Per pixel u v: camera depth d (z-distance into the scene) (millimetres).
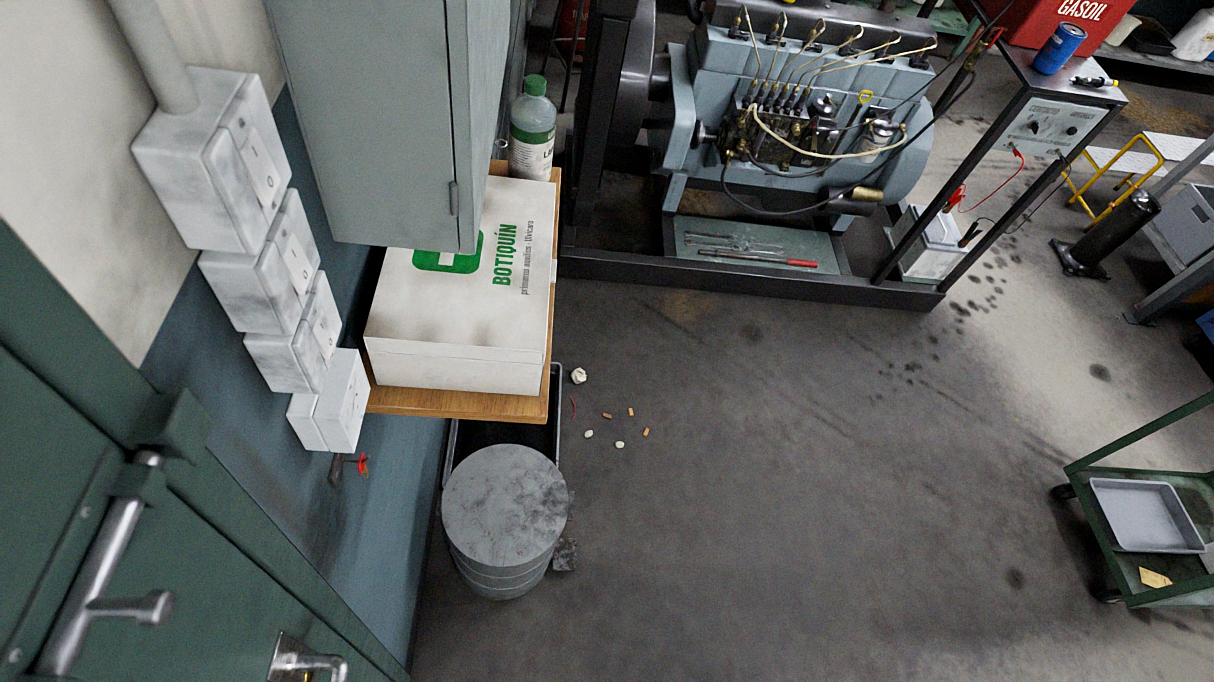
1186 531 1947
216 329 424
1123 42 4038
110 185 307
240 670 516
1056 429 2299
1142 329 2705
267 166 382
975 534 1992
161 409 349
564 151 2700
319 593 712
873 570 1866
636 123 2003
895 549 1917
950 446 2175
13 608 271
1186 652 1880
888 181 2261
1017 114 1774
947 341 2468
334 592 774
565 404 2018
